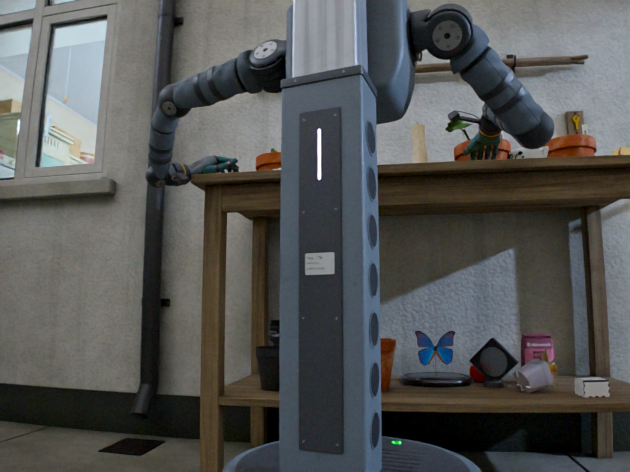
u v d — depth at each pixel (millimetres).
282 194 738
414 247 1694
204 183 1268
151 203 1799
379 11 831
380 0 833
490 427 1570
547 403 1079
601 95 1648
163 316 1821
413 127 1400
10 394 1891
